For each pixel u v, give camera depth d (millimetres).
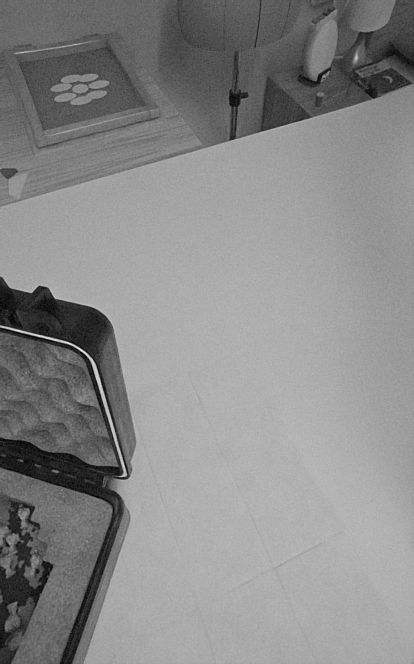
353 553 343
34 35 1150
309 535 351
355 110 695
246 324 468
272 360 442
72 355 192
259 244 534
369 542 347
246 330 463
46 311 187
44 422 281
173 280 505
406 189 585
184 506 365
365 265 511
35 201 587
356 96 1442
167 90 1424
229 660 308
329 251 525
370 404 413
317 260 517
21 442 316
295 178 603
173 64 1361
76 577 280
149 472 381
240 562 341
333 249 526
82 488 309
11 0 1094
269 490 371
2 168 876
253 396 419
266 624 318
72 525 298
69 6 1138
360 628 317
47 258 528
